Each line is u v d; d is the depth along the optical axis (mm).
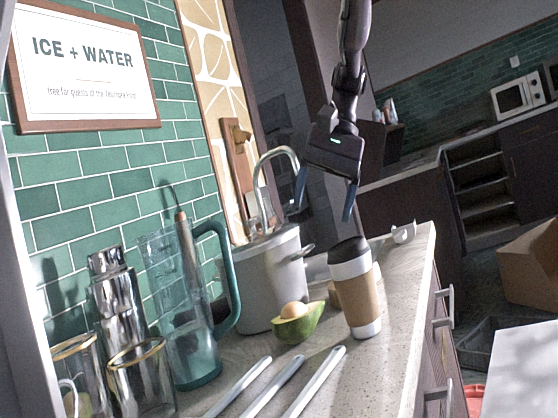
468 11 4640
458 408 994
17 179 784
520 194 4033
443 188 3599
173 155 1242
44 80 872
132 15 1217
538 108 3955
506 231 4167
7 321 380
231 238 1417
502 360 560
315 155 715
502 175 4245
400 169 3296
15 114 801
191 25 1532
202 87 1502
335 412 460
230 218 1471
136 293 669
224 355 766
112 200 991
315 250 3931
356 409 451
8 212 370
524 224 4034
